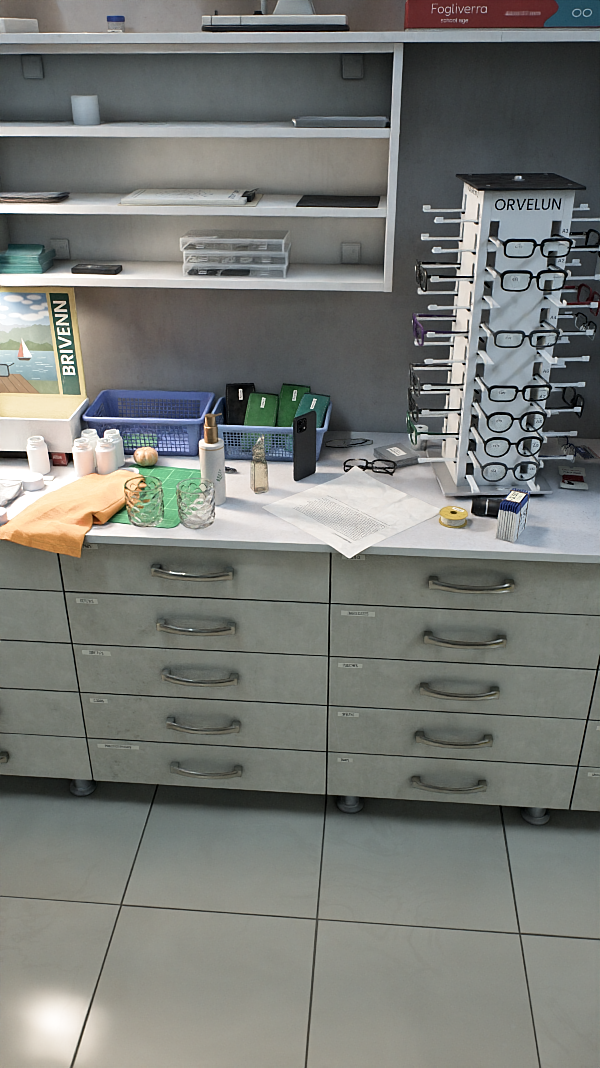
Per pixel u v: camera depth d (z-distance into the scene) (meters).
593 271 2.138
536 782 2.148
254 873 2.142
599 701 2.015
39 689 2.149
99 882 2.120
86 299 2.279
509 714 2.055
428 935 1.991
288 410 2.305
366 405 2.353
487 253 1.964
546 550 1.824
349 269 2.120
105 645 2.062
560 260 1.803
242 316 2.266
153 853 2.196
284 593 1.947
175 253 2.198
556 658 1.968
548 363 1.908
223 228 2.159
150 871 2.148
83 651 2.073
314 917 2.033
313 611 1.964
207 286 2.037
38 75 2.019
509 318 1.857
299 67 1.976
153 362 2.346
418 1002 1.852
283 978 1.901
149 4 1.947
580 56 1.925
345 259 2.157
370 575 1.906
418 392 1.958
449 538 1.870
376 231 2.131
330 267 2.139
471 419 2.154
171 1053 1.760
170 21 1.960
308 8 1.785
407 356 2.279
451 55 1.945
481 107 1.989
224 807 2.327
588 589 1.876
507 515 1.830
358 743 2.137
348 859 2.178
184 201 1.959
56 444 2.161
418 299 2.207
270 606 1.967
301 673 2.050
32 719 2.191
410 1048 1.767
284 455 2.244
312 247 2.162
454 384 1.947
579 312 2.005
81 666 2.096
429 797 2.202
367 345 2.274
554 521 1.935
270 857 2.184
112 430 2.178
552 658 1.969
